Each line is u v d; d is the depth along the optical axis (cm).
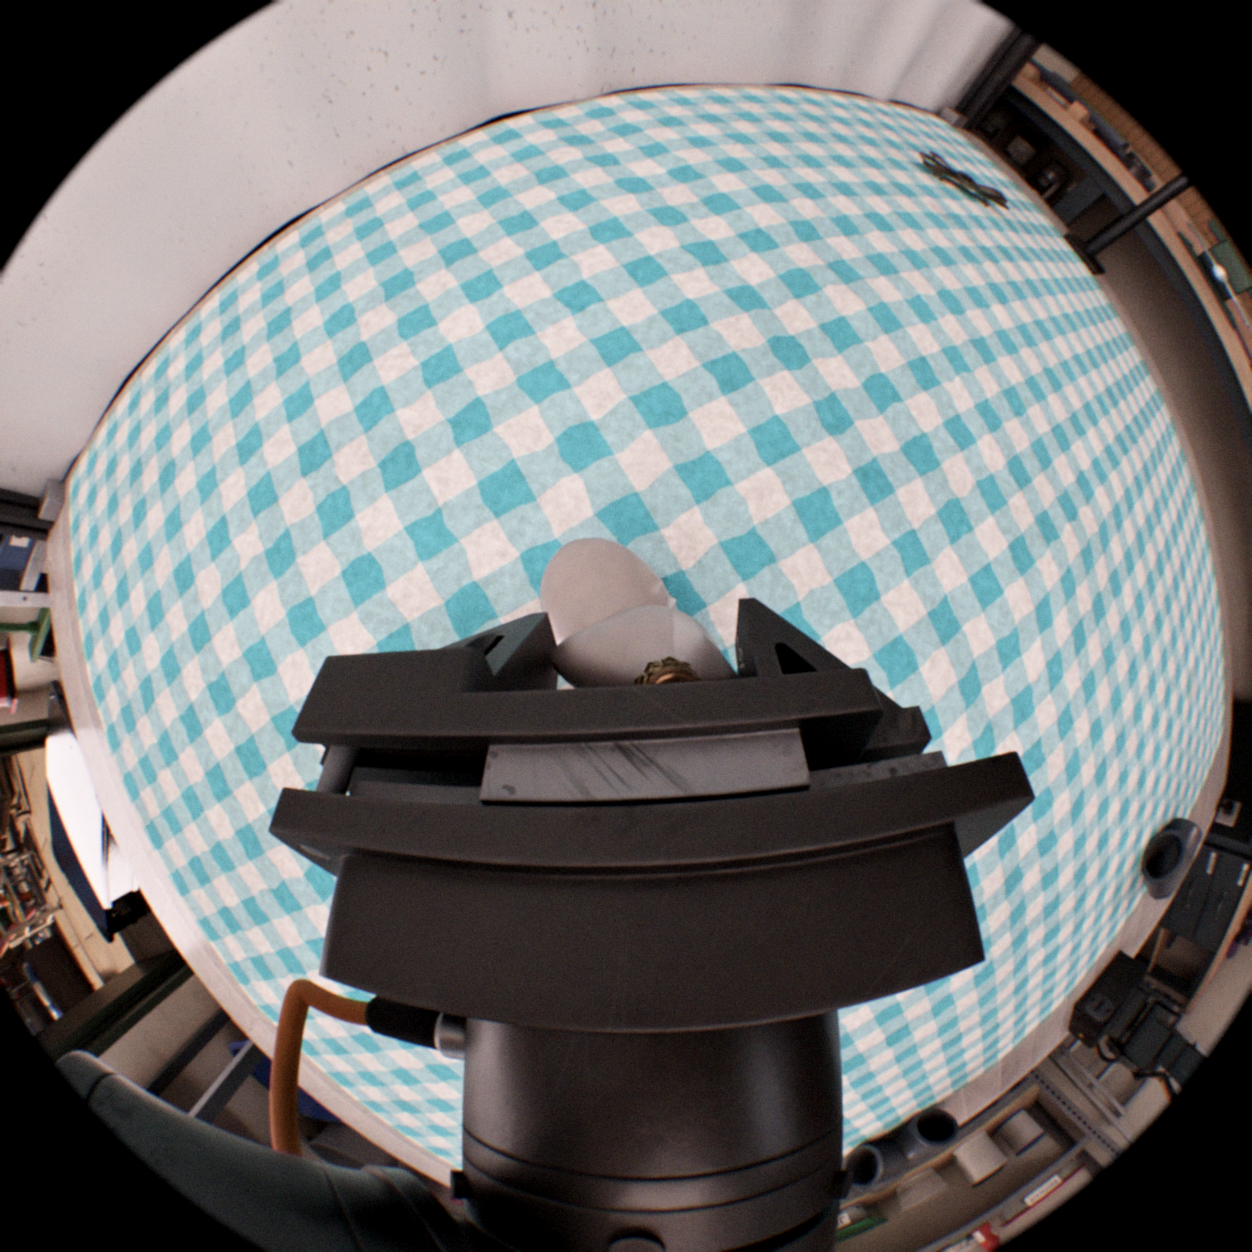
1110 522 20.8
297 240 18.8
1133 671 21.3
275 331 18.9
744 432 19.5
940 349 20.2
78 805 51.5
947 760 19.8
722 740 5.7
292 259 18.8
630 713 5.9
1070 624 20.6
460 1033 5.6
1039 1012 21.2
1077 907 20.8
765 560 19.8
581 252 19.3
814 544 19.8
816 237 20.0
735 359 19.4
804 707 5.6
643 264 19.4
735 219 19.8
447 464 19.2
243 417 18.8
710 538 19.8
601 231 19.3
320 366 19.0
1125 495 20.9
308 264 18.9
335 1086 19.1
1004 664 20.2
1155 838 21.0
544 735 5.8
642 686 6.2
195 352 18.5
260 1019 18.9
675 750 5.7
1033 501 20.5
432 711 6.2
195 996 65.4
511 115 21.9
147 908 75.9
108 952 81.2
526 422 19.3
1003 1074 21.7
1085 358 21.3
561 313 19.5
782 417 19.5
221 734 18.8
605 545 14.7
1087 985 22.2
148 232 8.9
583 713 6.0
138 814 18.3
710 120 19.9
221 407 18.7
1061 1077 46.6
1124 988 16.8
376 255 19.1
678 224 19.6
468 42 10.3
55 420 12.6
